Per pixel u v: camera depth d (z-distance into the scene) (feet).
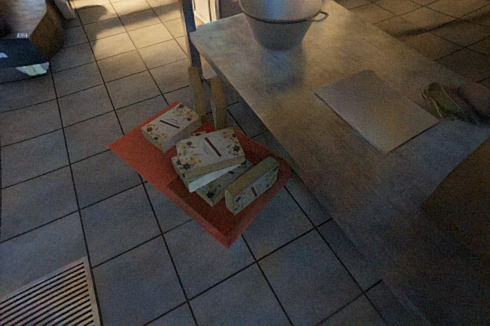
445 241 1.840
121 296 2.378
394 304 2.319
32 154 3.335
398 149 2.316
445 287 1.674
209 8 4.795
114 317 2.283
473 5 5.346
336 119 2.535
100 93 4.004
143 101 3.888
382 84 2.785
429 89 2.674
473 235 1.732
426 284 1.682
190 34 3.469
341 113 2.539
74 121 3.666
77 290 2.405
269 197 2.876
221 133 2.755
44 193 3.004
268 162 2.739
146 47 4.722
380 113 2.534
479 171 1.535
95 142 3.438
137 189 3.022
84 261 2.547
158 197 2.958
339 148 2.328
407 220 1.932
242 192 2.569
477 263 1.763
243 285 2.423
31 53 3.963
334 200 2.032
